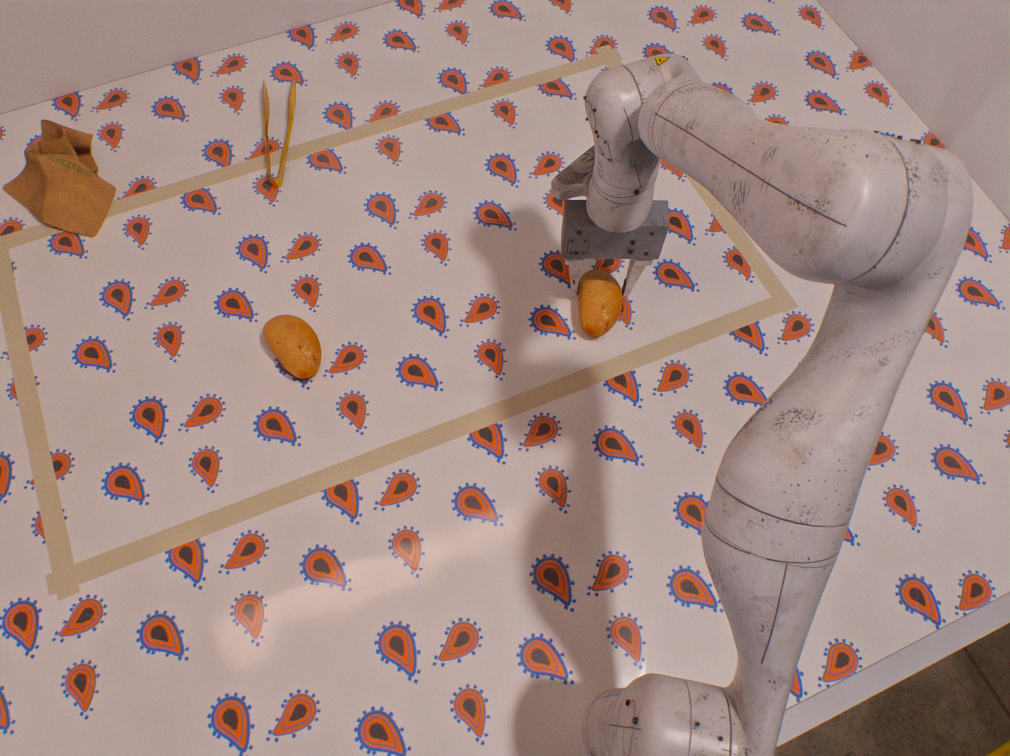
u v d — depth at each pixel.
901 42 1.213
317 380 1.017
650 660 0.874
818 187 0.411
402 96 1.234
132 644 0.872
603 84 0.668
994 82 1.088
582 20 1.316
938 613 0.901
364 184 1.157
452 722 0.843
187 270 1.087
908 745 1.593
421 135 1.200
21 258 1.092
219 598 0.896
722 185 0.504
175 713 0.842
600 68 1.268
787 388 0.497
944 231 0.414
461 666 0.868
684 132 0.564
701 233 1.129
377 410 1.000
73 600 0.892
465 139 1.198
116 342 1.037
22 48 1.129
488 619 0.891
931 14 1.143
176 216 1.127
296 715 0.844
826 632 0.890
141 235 1.112
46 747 0.825
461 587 0.906
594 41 1.295
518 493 0.956
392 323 1.056
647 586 0.910
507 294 1.079
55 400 0.999
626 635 0.886
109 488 0.950
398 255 1.104
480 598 0.901
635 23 1.315
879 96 1.253
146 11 1.160
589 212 0.847
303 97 1.230
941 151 0.428
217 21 1.224
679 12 1.329
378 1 1.317
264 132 1.170
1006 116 1.090
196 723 0.838
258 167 1.168
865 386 0.460
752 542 0.482
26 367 1.018
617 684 0.863
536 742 0.836
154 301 1.065
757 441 0.487
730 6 1.338
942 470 0.978
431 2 1.329
